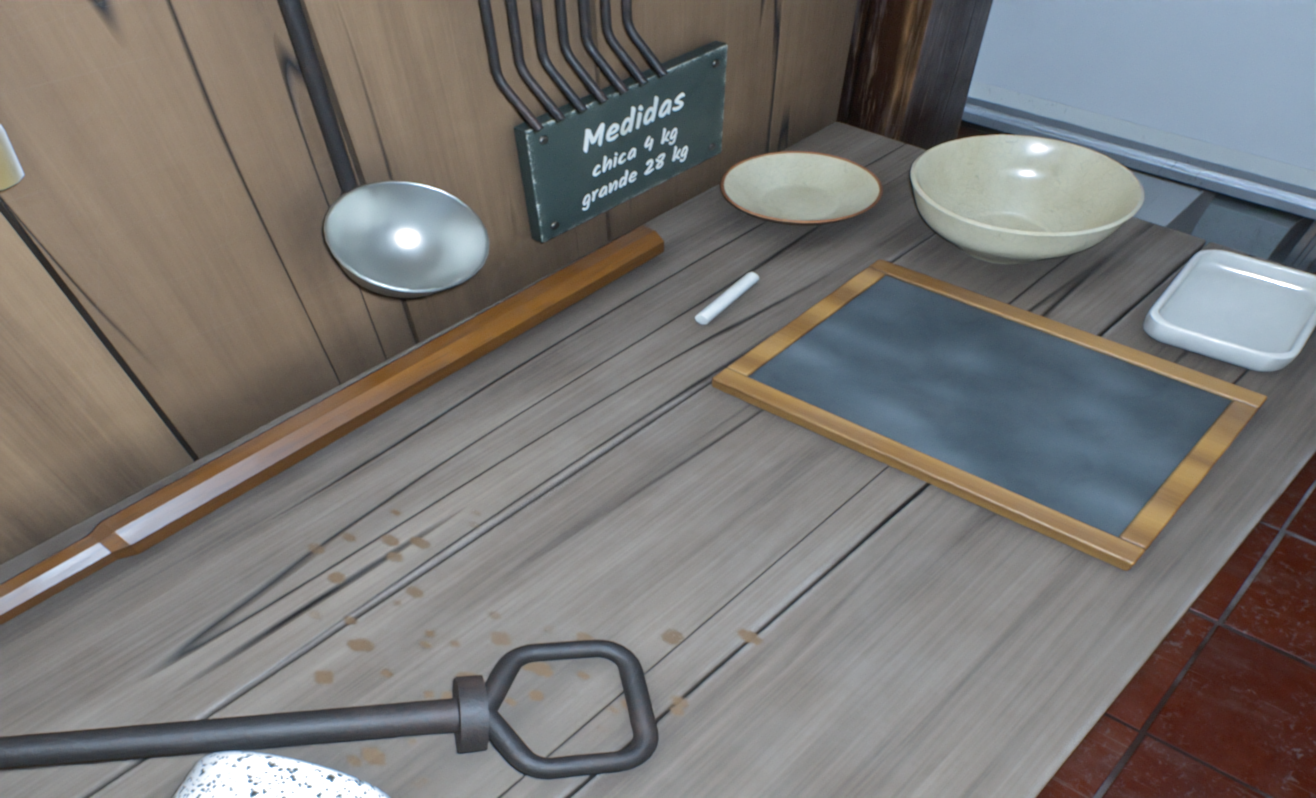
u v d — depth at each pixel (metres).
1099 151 1.144
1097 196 0.776
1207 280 0.751
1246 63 0.970
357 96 0.561
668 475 0.619
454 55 0.591
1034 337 0.699
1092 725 0.498
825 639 0.534
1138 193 0.732
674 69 0.721
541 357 0.700
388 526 0.591
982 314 0.718
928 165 0.778
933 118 0.994
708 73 0.753
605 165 0.736
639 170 0.769
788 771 0.481
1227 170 1.074
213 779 0.401
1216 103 1.014
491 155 0.666
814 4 0.819
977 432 0.633
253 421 0.666
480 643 0.533
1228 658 1.395
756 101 0.849
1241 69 0.977
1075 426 0.636
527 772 0.462
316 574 0.566
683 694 0.513
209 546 0.581
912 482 0.614
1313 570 1.502
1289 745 1.302
